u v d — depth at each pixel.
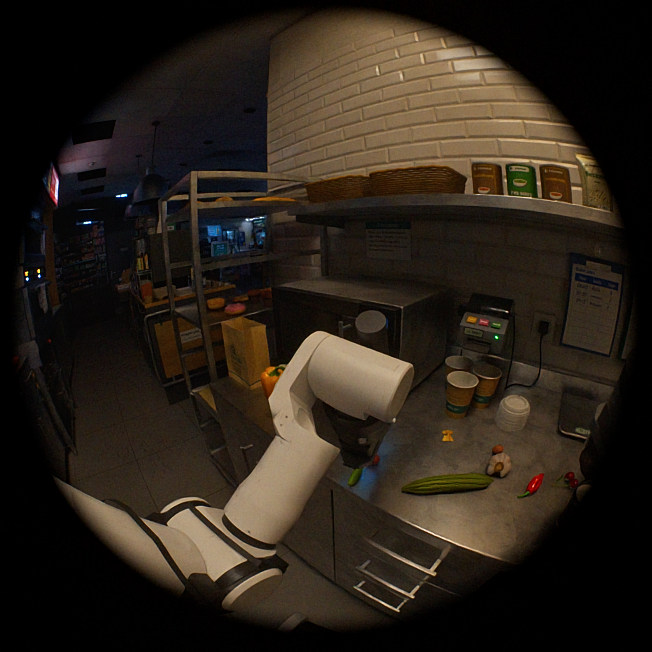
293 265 1.534
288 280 1.588
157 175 2.329
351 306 0.756
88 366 2.910
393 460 0.563
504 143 0.640
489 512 0.368
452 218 0.875
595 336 0.557
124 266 5.477
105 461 1.412
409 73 0.756
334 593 0.772
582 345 0.598
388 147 0.958
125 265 5.492
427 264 0.991
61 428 1.268
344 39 0.865
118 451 1.557
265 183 7.328
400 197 0.686
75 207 4.103
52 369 1.608
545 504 0.328
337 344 0.303
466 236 0.854
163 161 3.638
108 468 1.356
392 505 0.440
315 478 0.246
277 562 0.200
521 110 0.538
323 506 0.590
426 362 0.862
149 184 2.249
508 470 0.432
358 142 1.041
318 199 0.968
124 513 0.135
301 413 0.305
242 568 0.162
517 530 0.301
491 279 0.827
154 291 2.048
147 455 1.593
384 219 1.072
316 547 0.723
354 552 0.561
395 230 1.047
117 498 1.128
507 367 0.826
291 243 1.498
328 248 1.322
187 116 2.265
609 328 0.511
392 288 0.890
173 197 1.104
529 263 0.713
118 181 3.873
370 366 0.273
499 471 0.437
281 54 1.163
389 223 1.057
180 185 0.852
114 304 5.447
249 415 0.750
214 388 0.890
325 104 1.085
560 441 0.480
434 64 0.669
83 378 2.573
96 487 1.144
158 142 2.767
